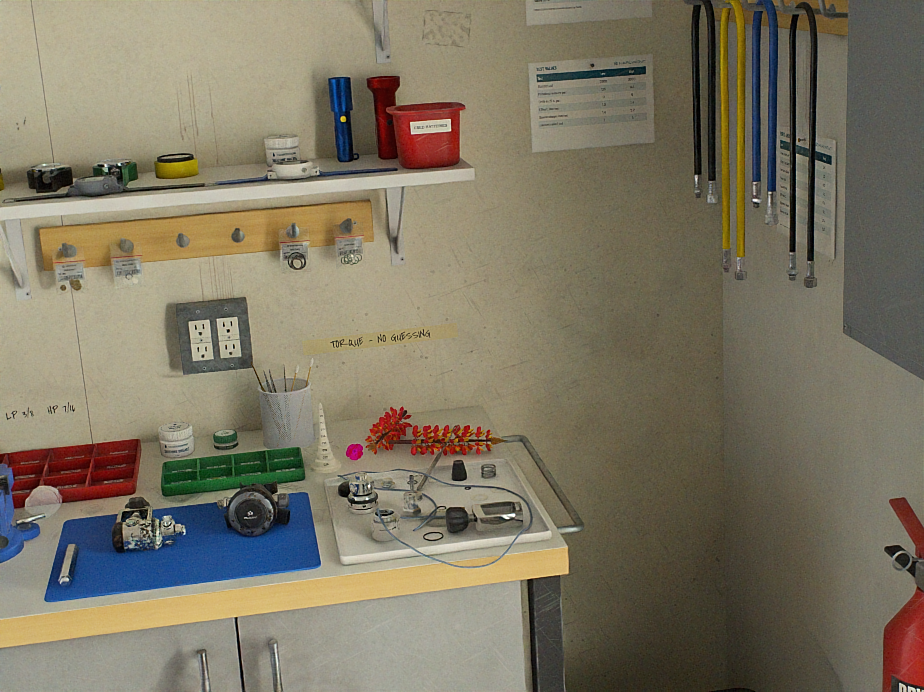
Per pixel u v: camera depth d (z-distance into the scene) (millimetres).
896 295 1640
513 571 1904
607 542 2628
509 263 2457
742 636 2628
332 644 1924
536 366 2514
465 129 2383
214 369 2374
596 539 2623
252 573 1877
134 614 1827
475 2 2331
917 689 1691
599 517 2612
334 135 2348
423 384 2487
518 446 2548
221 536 2003
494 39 2352
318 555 1921
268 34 2288
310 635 1915
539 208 2440
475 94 2370
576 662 2682
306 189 2122
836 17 1788
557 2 2351
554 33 2367
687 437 2601
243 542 1978
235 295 2388
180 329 2347
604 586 2651
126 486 2180
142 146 2299
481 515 1947
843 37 1947
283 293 2402
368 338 2446
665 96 2428
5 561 1971
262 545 1964
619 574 2650
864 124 1677
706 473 2627
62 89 2255
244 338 2369
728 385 2560
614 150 2437
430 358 2476
